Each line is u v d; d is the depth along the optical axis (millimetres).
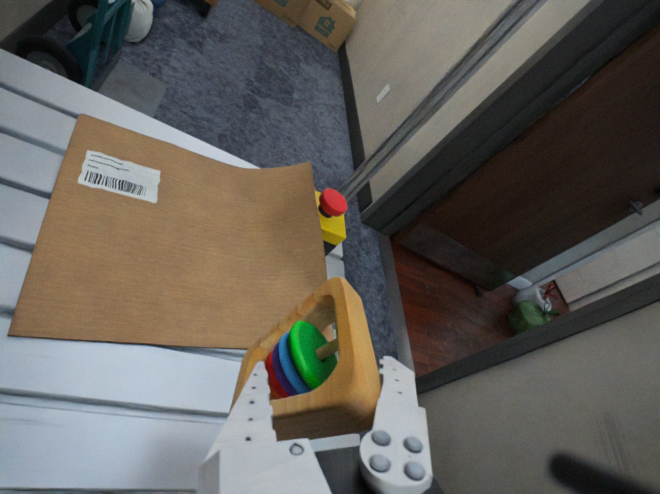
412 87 2001
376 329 1587
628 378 799
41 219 316
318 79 2660
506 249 2093
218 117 1712
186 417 314
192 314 352
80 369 276
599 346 868
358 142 2310
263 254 440
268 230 456
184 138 479
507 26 386
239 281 406
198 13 2128
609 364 838
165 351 322
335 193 482
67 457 244
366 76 2582
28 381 253
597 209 1842
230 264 411
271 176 507
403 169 1817
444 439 1138
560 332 944
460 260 2170
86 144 380
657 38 1192
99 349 291
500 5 1592
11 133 346
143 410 297
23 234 301
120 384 287
